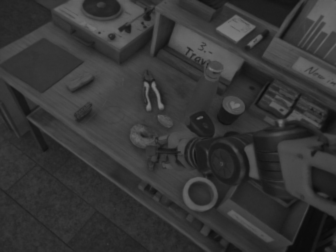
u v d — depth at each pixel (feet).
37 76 3.281
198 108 2.984
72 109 3.107
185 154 1.557
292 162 0.958
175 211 3.764
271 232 2.321
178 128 3.168
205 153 1.401
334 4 2.561
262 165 1.106
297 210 2.592
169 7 3.143
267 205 2.787
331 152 0.860
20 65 3.337
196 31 3.019
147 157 2.906
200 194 2.761
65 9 3.666
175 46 3.721
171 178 2.812
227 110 3.050
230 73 3.504
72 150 4.084
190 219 3.620
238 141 1.259
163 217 3.727
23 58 3.405
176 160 1.630
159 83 3.513
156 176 2.801
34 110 4.443
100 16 3.605
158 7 3.113
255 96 3.626
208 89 2.732
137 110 3.227
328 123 3.543
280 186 1.048
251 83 3.752
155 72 3.610
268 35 3.114
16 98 3.895
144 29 3.668
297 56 2.637
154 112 3.246
